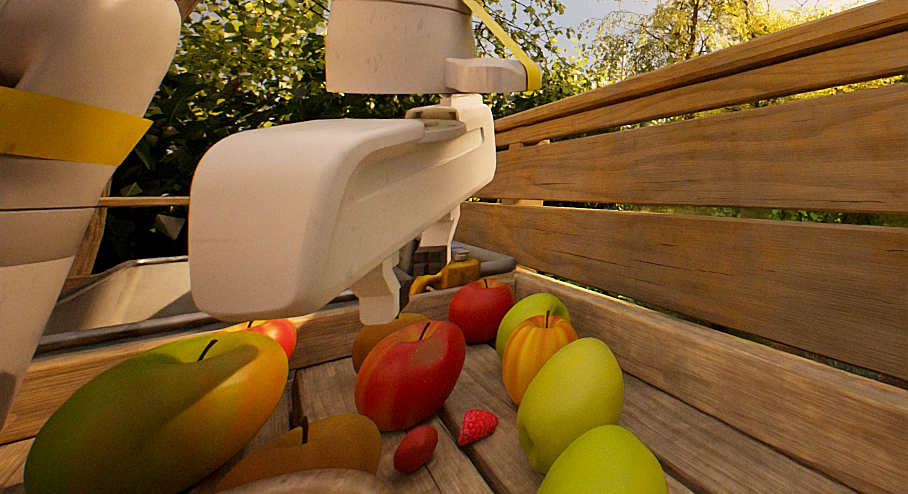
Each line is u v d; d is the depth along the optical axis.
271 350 0.256
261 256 0.135
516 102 4.623
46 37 0.206
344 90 0.192
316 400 0.315
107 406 0.200
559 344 0.310
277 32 10.527
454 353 0.297
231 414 0.224
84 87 0.217
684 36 9.945
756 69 0.427
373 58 0.192
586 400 0.235
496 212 0.829
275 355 0.256
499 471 0.236
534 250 0.683
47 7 0.208
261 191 0.137
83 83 0.216
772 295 0.359
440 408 0.312
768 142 0.396
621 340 0.372
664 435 0.270
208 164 0.137
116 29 0.228
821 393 0.240
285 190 0.138
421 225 0.215
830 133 0.352
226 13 11.934
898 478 0.206
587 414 0.231
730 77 0.450
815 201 0.349
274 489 0.128
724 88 0.453
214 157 0.139
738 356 0.284
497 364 0.380
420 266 0.253
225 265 0.133
